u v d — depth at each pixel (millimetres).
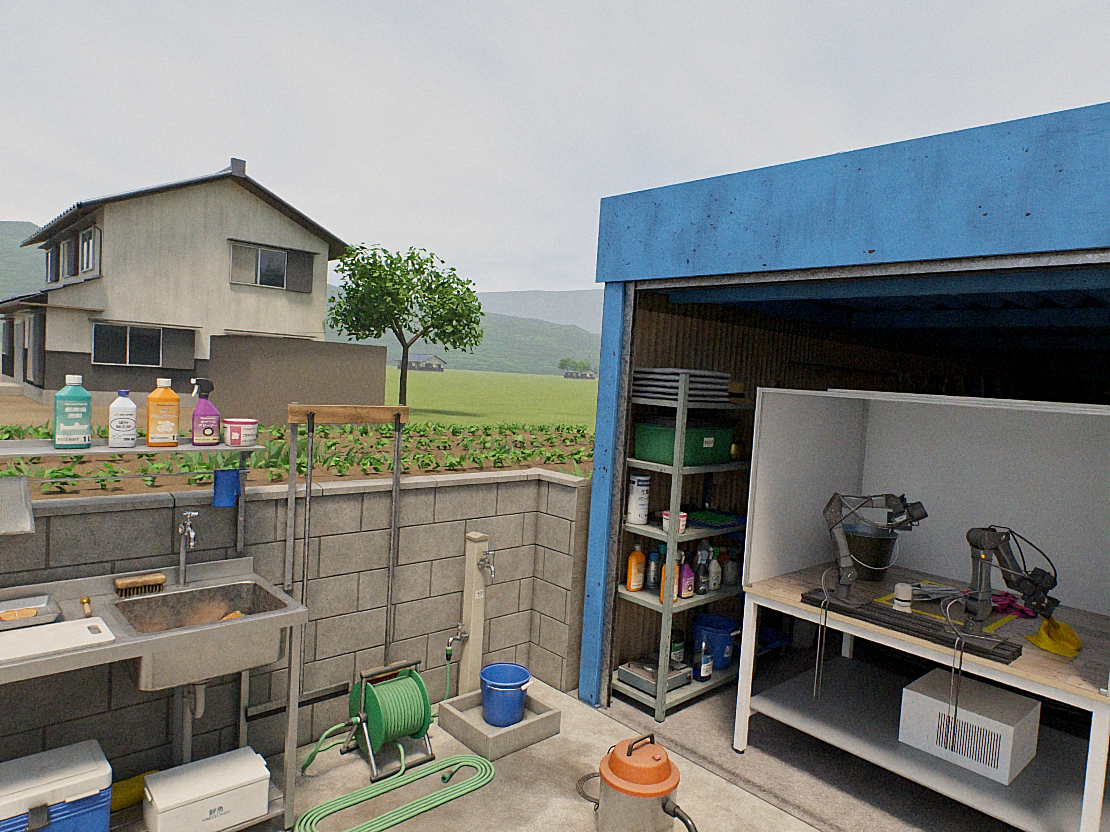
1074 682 2443
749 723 3710
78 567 2570
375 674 3094
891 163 2650
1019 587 2707
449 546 3685
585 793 2991
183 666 2357
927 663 3968
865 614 2949
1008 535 2678
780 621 5351
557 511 3964
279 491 3037
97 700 2647
